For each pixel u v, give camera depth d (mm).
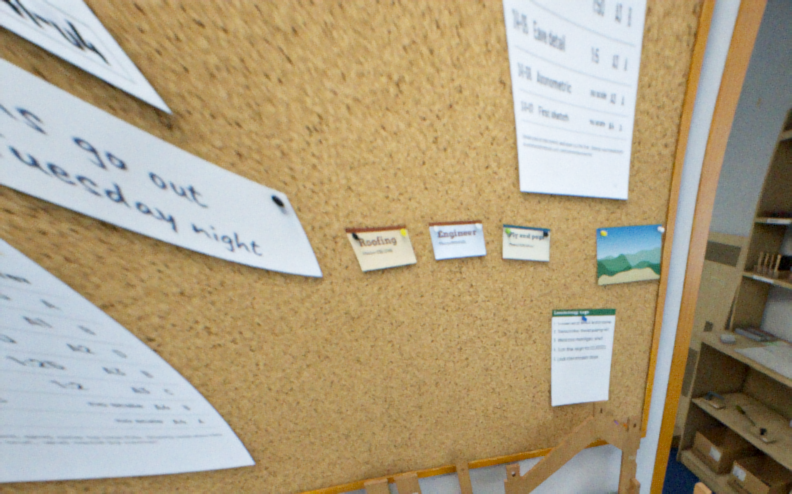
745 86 2436
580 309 871
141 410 706
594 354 943
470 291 770
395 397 828
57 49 571
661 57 705
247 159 605
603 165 730
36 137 591
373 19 594
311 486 862
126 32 574
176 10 573
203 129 595
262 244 635
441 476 985
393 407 838
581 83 672
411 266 709
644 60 697
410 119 623
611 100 695
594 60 670
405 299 735
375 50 599
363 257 674
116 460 736
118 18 572
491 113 648
